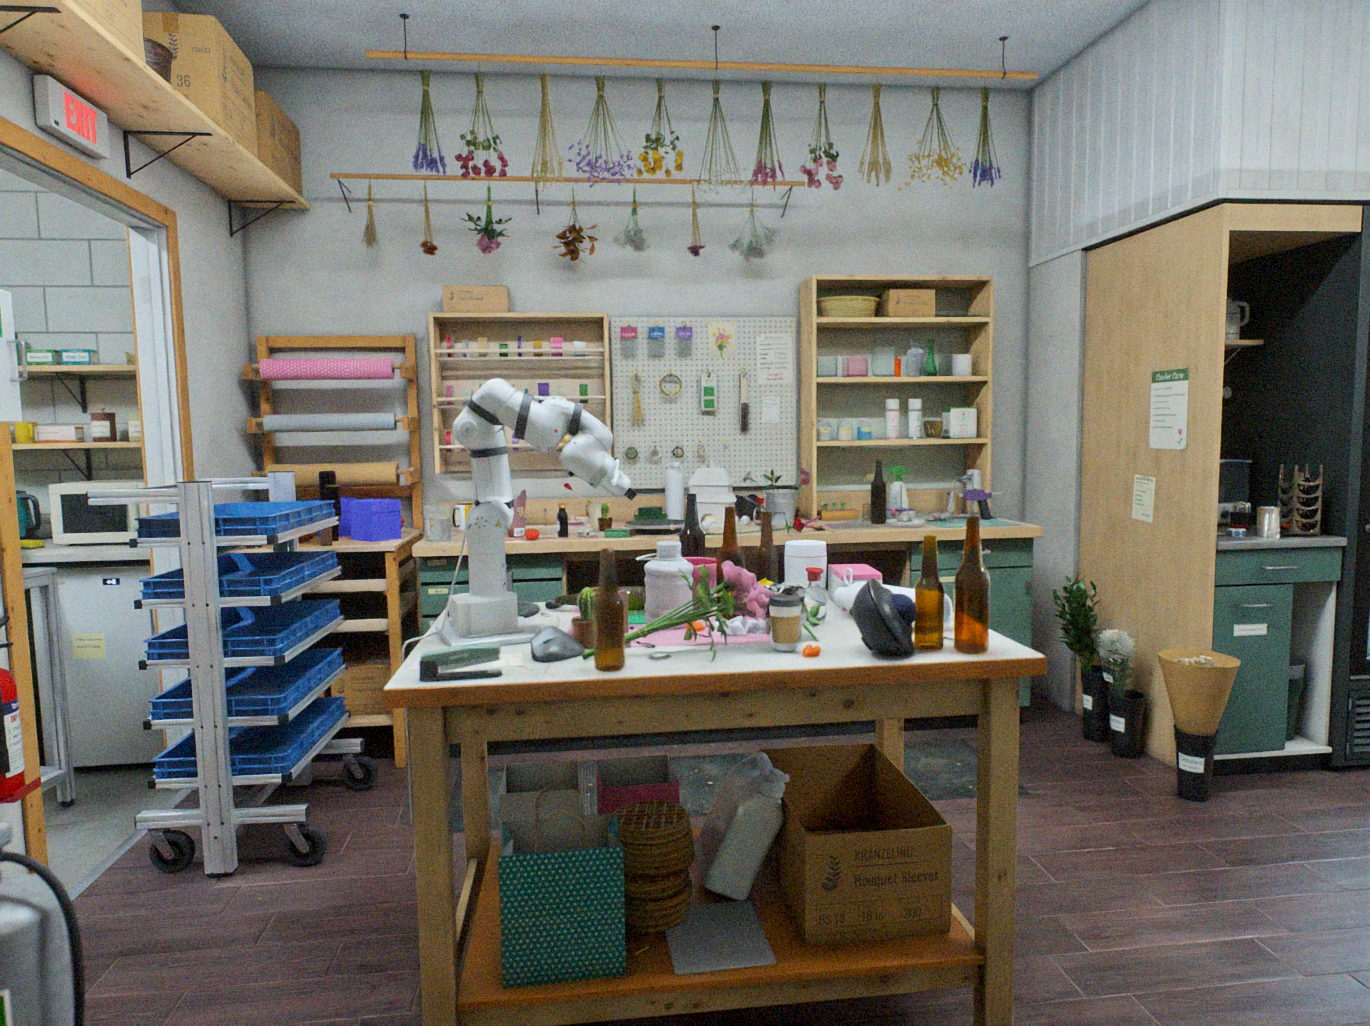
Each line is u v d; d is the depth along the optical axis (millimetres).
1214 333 3083
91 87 2500
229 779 2639
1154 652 3455
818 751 2311
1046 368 4157
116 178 2804
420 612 3489
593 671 1636
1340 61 3025
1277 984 2061
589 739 3655
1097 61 3693
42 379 3824
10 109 2283
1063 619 3637
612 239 3813
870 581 1722
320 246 3907
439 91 3906
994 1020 1788
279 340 3881
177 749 2774
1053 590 3794
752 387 4157
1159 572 3412
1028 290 4303
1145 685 3516
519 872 1680
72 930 1367
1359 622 3243
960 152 4206
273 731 3076
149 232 3110
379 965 2192
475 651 1596
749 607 1741
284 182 3526
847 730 3785
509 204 3985
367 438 4007
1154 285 3396
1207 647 3169
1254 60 2988
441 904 1630
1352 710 3264
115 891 2572
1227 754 3224
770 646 1803
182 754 2805
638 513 3943
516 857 1677
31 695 2280
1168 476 3345
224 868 2643
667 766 2319
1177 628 3317
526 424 1846
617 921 1719
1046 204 4116
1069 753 3532
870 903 1829
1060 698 4113
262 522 2611
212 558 2561
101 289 3818
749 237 4126
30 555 3322
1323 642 3279
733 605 1751
